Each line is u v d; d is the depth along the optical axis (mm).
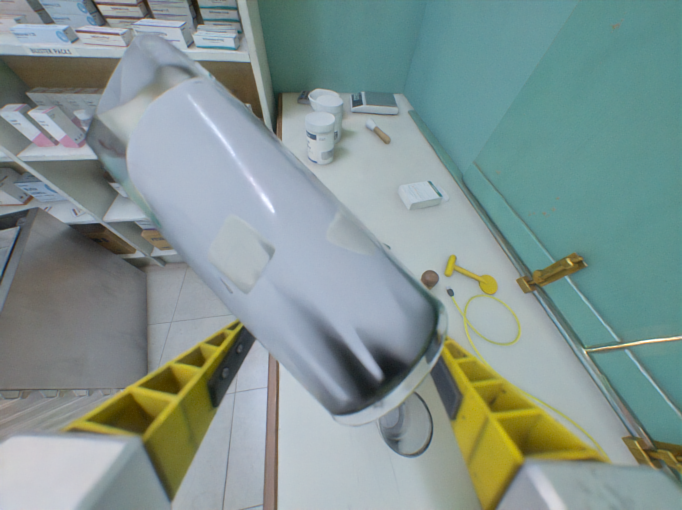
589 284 345
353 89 934
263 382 1063
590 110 325
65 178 859
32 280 723
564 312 377
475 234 512
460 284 432
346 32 779
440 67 707
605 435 307
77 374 747
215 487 854
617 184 304
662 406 277
